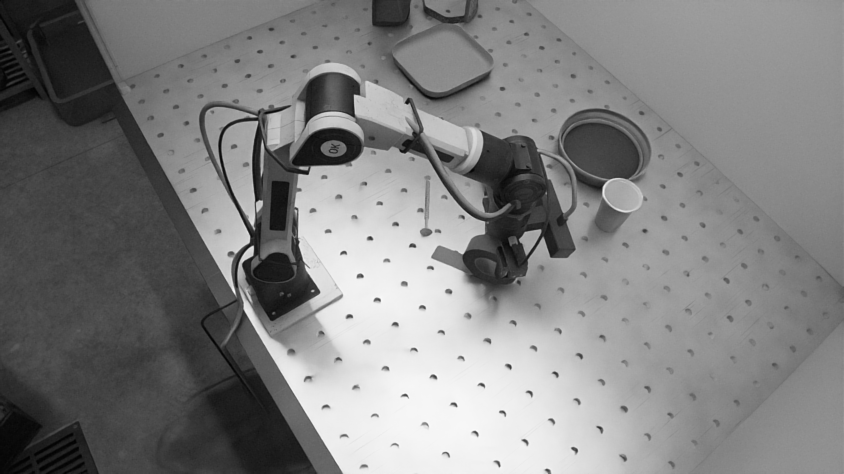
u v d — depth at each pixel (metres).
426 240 1.012
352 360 0.895
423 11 1.323
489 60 1.235
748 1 0.915
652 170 1.126
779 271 1.035
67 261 1.862
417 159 1.102
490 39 1.288
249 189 1.043
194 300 1.824
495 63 1.249
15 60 2.305
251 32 1.254
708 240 1.050
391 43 1.261
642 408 0.883
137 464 1.562
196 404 1.659
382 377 0.884
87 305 1.789
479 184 1.081
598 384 0.911
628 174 1.113
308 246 0.981
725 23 0.970
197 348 1.745
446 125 0.670
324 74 0.613
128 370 1.694
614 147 1.143
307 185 1.056
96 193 2.003
